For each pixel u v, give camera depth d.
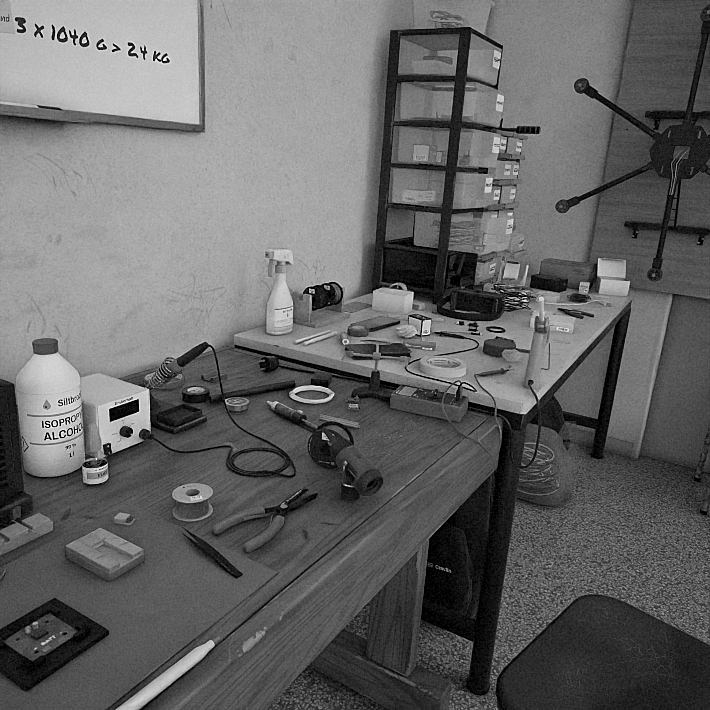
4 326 1.250
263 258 1.863
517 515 2.372
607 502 2.511
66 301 1.351
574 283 2.658
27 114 1.128
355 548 0.859
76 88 1.260
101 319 1.434
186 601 0.735
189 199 1.579
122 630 0.686
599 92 2.664
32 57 1.178
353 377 1.536
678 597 1.978
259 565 0.806
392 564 0.976
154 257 1.524
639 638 1.099
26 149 1.216
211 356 1.601
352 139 2.125
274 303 1.681
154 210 1.496
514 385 1.445
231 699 0.674
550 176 2.835
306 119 1.900
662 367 2.826
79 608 0.715
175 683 0.627
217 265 1.708
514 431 1.362
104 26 1.285
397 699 1.461
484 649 1.525
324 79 1.934
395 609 1.417
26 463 0.983
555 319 1.962
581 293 2.584
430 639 1.731
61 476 0.991
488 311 2.122
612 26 2.590
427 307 2.158
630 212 2.665
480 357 1.638
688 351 2.759
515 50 2.798
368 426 1.247
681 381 2.799
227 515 0.914
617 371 2.766
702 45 2.290
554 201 2.849
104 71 1.303
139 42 1.358
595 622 1.129
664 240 2.488
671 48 2.470
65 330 1.363
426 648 1.698
